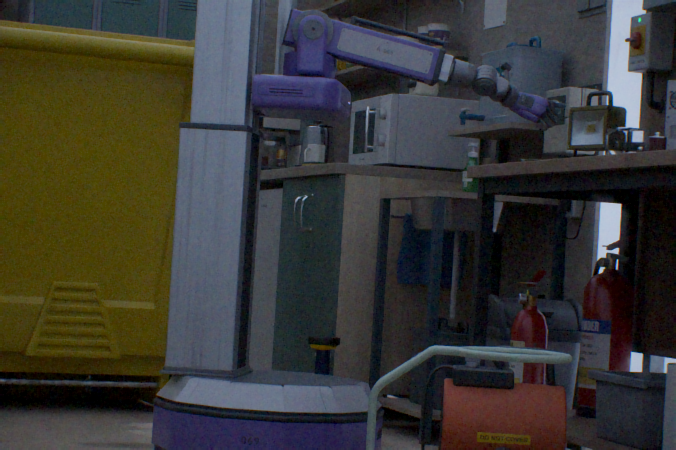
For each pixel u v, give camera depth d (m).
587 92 5.315
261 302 6.907
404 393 6.039
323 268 6.093
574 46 5.544
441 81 4.536
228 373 4.411
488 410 3.814
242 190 4.422
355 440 4.341
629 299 4.829
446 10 6.701
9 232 5.556
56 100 5.606
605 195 5.048
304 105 4.413
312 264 6.228
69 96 5.623
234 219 4.422
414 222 5.748
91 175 5.661
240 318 4.485
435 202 5.381
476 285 4.923
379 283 5.874
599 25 5.377
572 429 4.437
